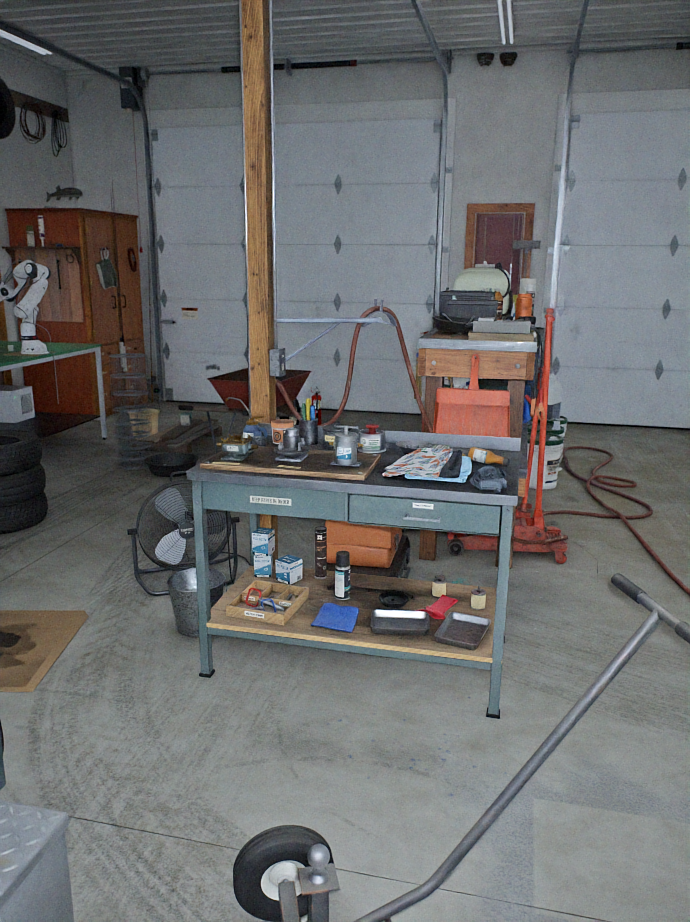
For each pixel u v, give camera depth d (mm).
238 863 1820
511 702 2823
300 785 2361
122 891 1956
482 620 2909
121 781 2372
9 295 5972
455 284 5178
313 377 8404
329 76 7614
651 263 7305
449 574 3992
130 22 6510
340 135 7676
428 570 4041
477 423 3878
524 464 3973
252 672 3013
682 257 7229
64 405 7849
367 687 2914
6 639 3249
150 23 6589
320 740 2586
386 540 3576
